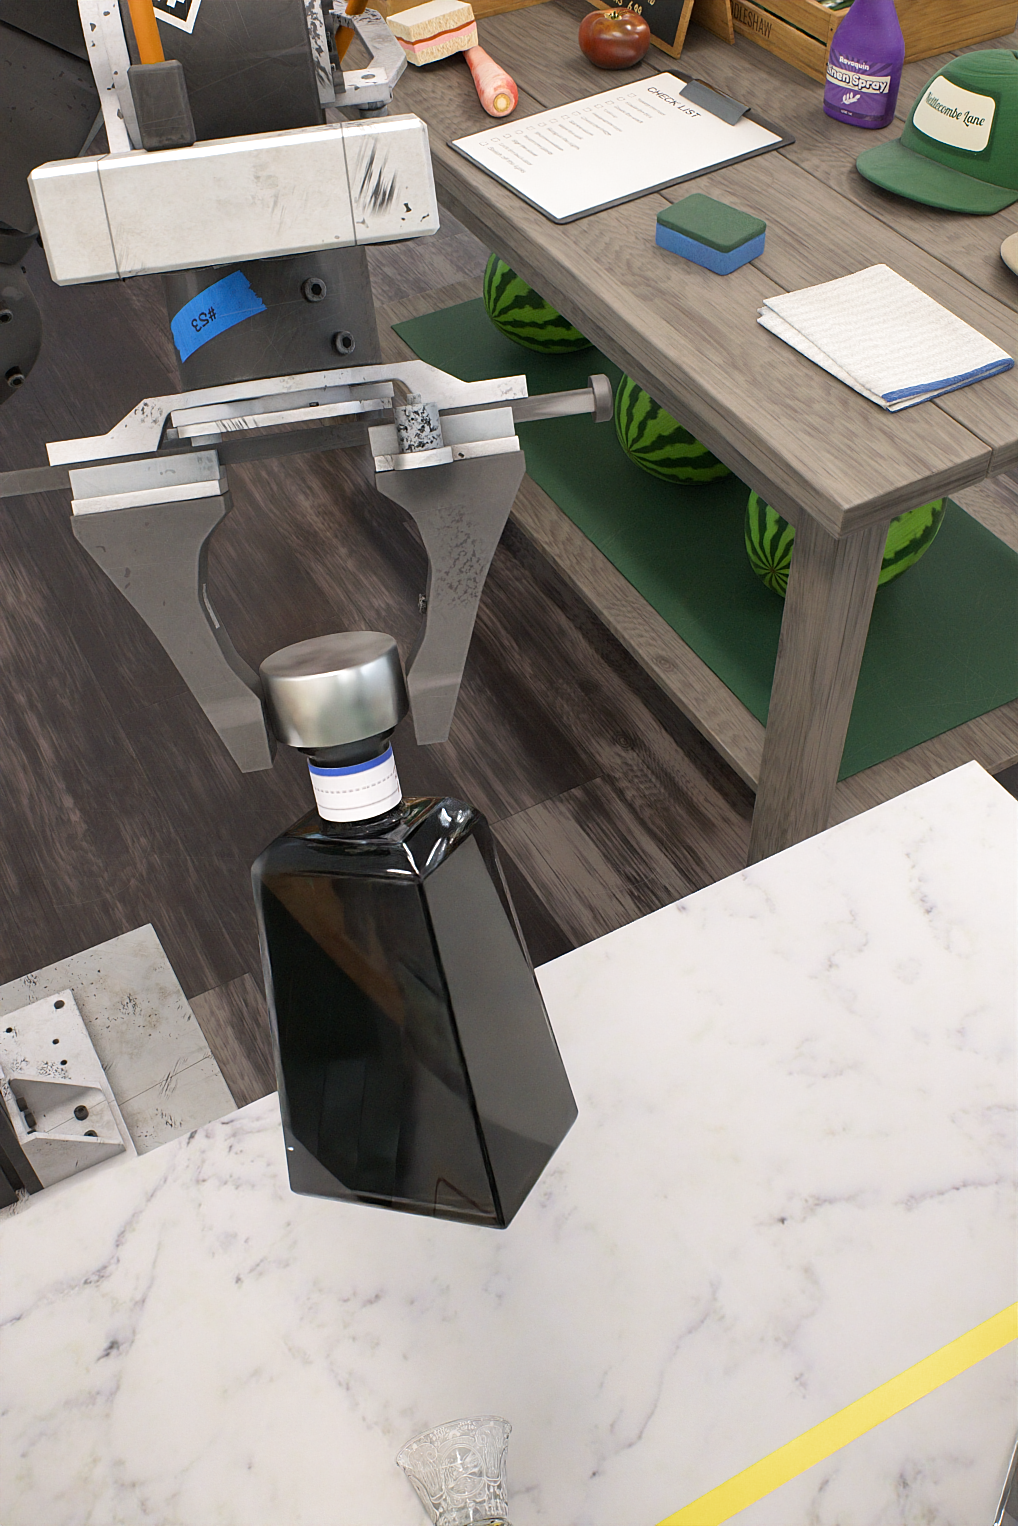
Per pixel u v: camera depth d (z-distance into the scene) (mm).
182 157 334
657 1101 881
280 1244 828
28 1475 751
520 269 1699
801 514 1347
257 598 2280
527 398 418
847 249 1489
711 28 1835
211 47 371
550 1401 767
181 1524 733
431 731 429
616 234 1522
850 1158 853
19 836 1976
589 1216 834
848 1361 777
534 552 2333
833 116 1673
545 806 1985
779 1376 773
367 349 402
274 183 338
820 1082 886
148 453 413
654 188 1577
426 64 1805
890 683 1862
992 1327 786
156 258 343
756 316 1412
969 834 1008
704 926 964
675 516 2093
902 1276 806
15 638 2235
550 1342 788
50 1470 752
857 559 1343
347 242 346
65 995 1230
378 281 2886
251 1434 761
